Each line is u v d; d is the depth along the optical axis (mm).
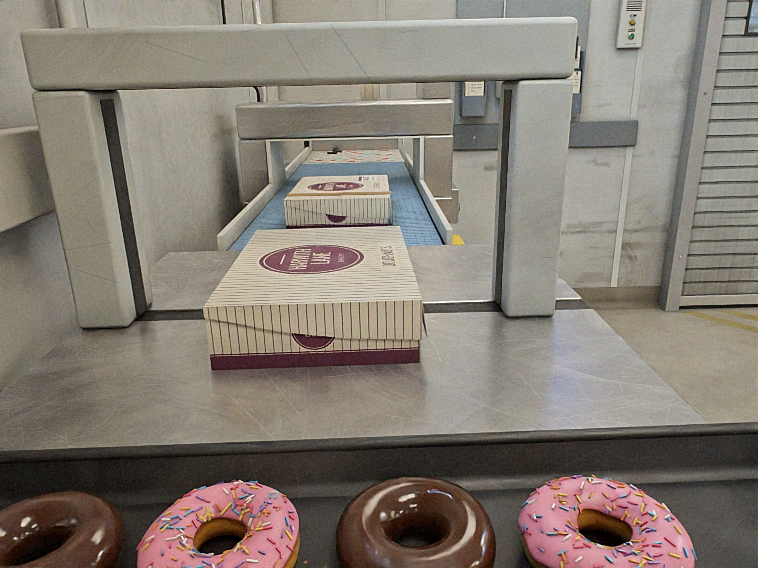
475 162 2874
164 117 1206
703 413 2120
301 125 1573
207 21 1552
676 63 2738
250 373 572
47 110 604
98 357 614
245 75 596
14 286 687
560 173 634
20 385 559
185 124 1343
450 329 663
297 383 550
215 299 575
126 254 685
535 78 606
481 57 594
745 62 2688
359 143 2730
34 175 665
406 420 485
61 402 526
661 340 2721
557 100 609
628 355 590
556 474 402
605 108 2800
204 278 864
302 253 729
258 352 574
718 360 2515
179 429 480
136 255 713
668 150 2870
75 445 462
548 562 305
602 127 2804
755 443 407
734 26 2637
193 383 555
